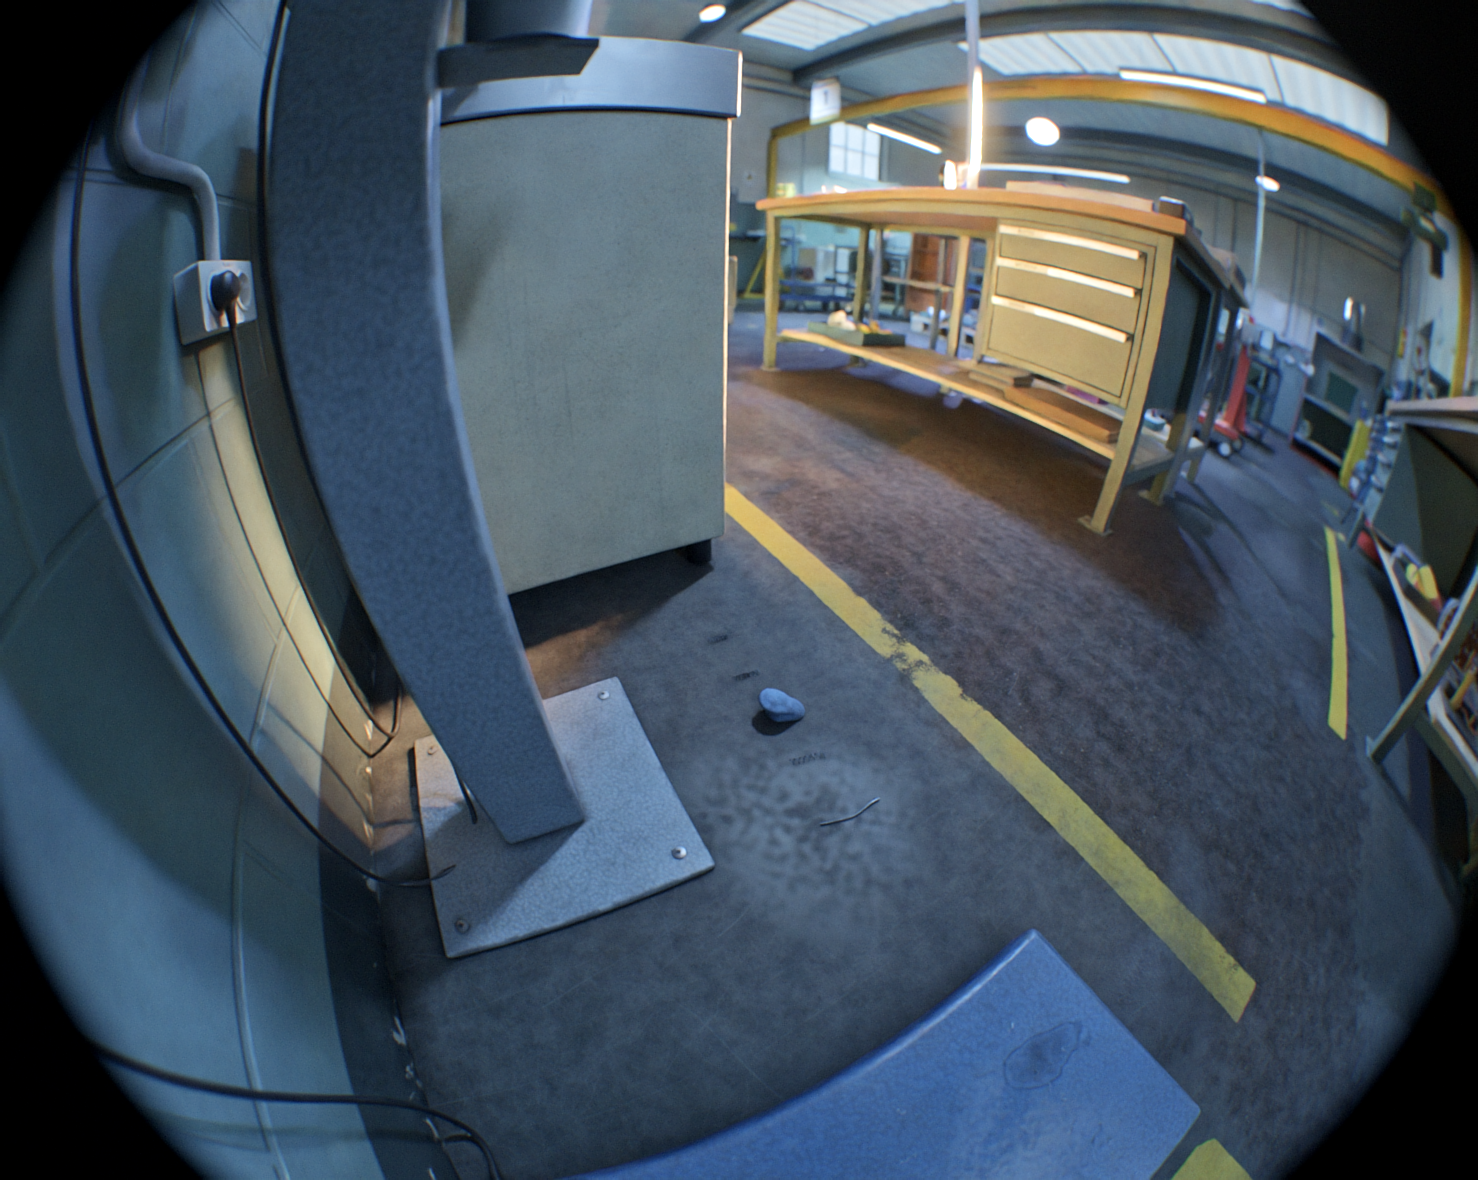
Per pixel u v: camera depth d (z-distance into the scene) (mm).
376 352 208
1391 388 1907
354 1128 119
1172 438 1244
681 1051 327
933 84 4457
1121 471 1036
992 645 794
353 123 123
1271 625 825
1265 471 2183
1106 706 670
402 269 192
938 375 1635
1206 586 961
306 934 236
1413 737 396
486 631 340
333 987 227
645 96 442
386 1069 213
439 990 335
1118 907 405
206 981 97
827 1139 227
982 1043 284
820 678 735
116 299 96
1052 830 509
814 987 385
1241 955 286
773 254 2041
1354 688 598
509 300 542
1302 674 672
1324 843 349
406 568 283
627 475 774
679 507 855
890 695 707
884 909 452
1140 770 562
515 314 557
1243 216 3225
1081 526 1172
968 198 1073
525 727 405
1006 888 456
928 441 1608
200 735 208
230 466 320
